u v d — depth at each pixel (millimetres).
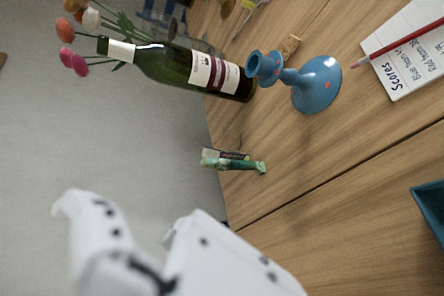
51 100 957
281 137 389
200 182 1077
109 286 64
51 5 1284
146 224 854
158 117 1185
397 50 242
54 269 662
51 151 842
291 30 395
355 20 293
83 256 69
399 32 242
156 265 77
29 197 732
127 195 882
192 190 1031
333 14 323
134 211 860
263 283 99
